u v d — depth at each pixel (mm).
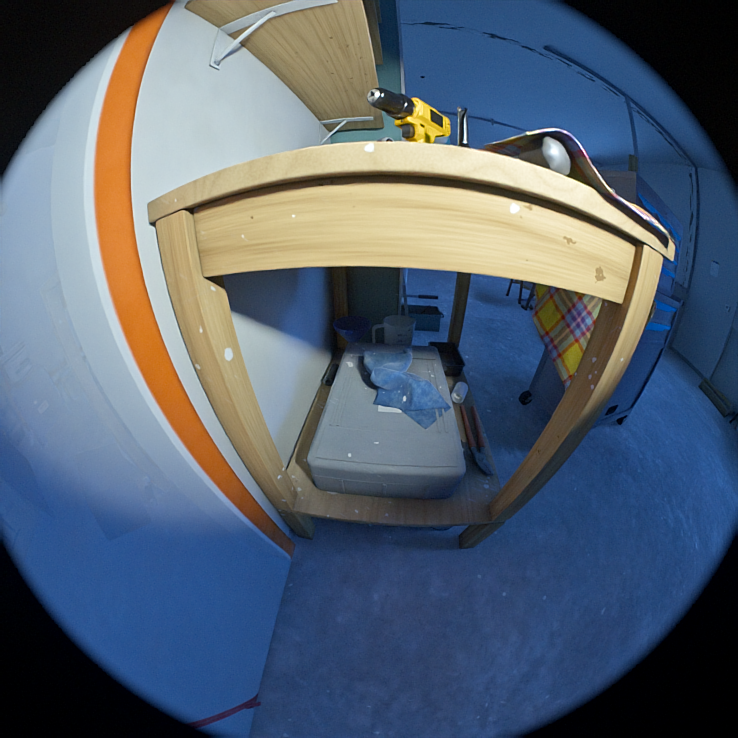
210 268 183
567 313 294
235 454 336
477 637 276
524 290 3008
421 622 344
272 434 473
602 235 123
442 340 1590
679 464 433
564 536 462
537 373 931
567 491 599
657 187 1074
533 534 504
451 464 396
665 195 983
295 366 597
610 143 1299
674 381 1009
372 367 559
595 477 608
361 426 488
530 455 314
